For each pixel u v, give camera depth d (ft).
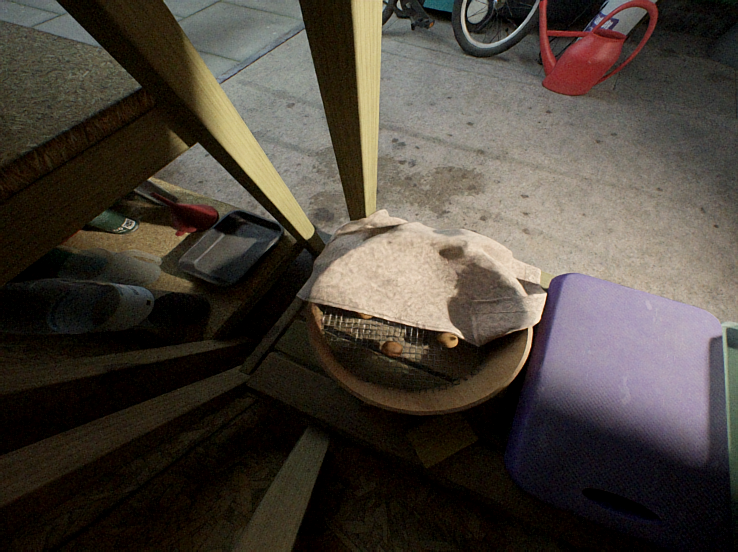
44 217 0.584
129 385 0.975
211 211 1.903
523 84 3.388
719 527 0.801
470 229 2.382
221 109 0.684
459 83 3.371
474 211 2.473
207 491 0.874
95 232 1.864
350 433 1.106
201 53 3.564
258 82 3.298
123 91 0.600
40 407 0.708
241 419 1.356
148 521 0.716
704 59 3.746
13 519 0.434
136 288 1.179
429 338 1.286
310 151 2.780
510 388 1.163
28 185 0.538
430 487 1.412
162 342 1.756
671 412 0.936
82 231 1.866
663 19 4.006
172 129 0.715
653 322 1.080
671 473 0.858
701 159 2.841
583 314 1.089
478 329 1.181
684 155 2.863
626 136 2.982
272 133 2.891
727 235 2.408
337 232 1.598
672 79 3.508
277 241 1.794
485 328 1.160
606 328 1.065
